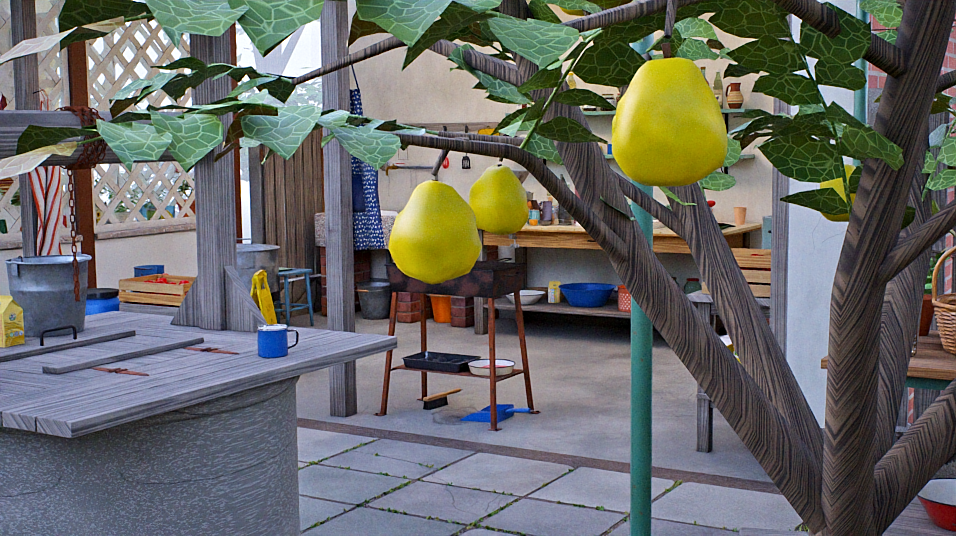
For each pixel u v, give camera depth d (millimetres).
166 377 3078
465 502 4643
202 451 3061
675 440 5548
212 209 3769
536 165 1288
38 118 3159
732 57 1068
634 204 2670
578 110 1368
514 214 1760
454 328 8801
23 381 3045
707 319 5265
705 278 1657
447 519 4412
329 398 6512
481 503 4628
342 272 5990
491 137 1764
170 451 3005
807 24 1023
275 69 15773
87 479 2929
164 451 2997
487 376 5892
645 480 2731
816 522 1476
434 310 9090
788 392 1559
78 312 3782
